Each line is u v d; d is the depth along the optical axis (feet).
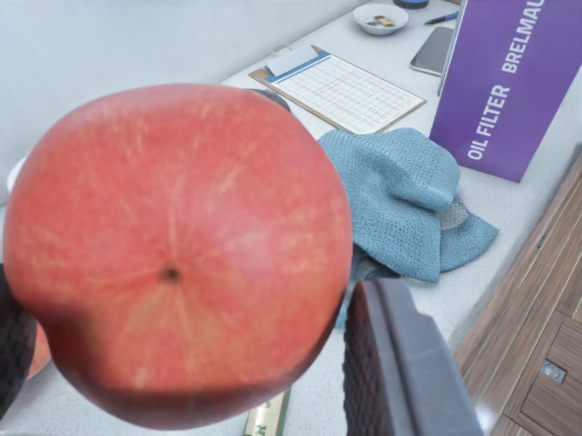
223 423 1.143
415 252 1.388
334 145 1.495
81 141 0.258
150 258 0.257
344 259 0.312
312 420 1.148
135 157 0.252
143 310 0.258
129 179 0.248
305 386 1.209
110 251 0.248
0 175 1.640
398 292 0.289
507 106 1.561
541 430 3.847
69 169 0.253
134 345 0.256
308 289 0.276
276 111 0.306
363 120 2.024
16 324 0.339
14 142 1.620
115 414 0.280
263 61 2.431
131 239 0.249
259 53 2.425
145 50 1.860
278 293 0.265
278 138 0.286
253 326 0.264
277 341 0.274
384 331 0.256
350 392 0.312
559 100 1.464
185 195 0.251
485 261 1.497
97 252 0.247
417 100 2.137
